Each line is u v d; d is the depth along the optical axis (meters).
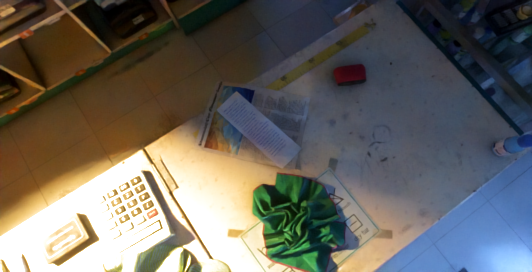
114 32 1.782
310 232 0.738
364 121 0.837
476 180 0.799
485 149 0.819
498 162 0.810
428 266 1.589
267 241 0.744
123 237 0.749
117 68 1.858
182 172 0.803
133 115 1.786
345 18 1.943
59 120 1.778
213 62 1.868
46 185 1.688
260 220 0.746
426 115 0.842
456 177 0.801
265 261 0.750
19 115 1.777
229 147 0.819
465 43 0.856
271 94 0.854
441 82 0.865
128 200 0.770
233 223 0.772
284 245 0.736
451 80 0.867
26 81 1.574
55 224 0.758
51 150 1.735
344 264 0.749
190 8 1.708
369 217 0.775
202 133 0.827
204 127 0.831
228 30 1.922
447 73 0.872
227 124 0.833
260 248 0.757
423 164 0.809
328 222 0.746
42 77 1.713
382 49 0.890
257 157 0.812
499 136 0.828
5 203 1.664
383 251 0.757
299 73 0.870
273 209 0.756
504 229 1.634
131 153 1.732
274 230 0.760
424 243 1.617
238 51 1.886
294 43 1.900
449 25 0.867
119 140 1.750
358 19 0.914
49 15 1.368
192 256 0.753
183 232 0.767
